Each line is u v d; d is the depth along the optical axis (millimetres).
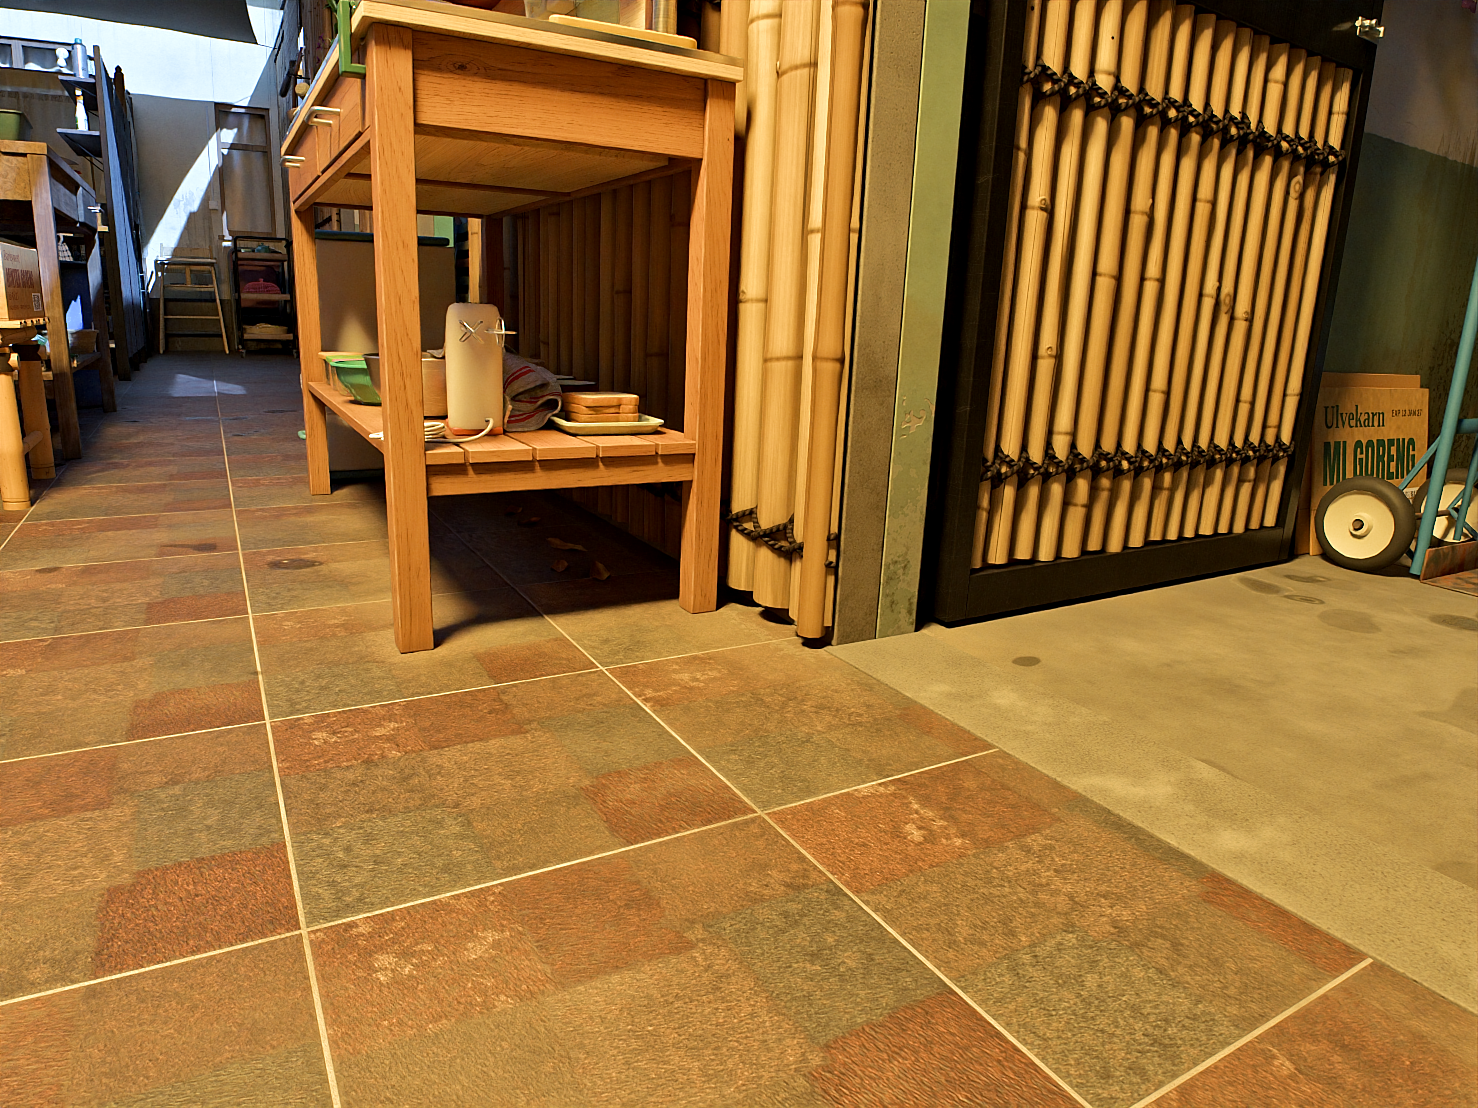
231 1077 537
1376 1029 609
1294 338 1760
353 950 654
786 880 763
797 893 746
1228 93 1489
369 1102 527
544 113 1148
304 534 1817
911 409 1275
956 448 1348
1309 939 704
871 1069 569
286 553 1676
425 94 1075
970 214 1278
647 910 717
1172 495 1661
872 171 1151
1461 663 1341
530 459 1244
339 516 1981
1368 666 1315
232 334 8133
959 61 1175
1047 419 1424
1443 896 755
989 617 1476
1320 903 744
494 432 1343
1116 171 1378
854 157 1137
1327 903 744
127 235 5611
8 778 856
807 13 1173
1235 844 830
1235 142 1508
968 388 1316
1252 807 897
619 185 1565
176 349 7943
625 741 1000
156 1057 548
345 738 976
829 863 789
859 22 1090
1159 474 1623
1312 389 1799
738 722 1058
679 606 1468
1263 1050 590
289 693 1081
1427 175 2018
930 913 726
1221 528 1762
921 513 1330
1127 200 1425
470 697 1094
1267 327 1695
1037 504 1459
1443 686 1246
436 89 1079
